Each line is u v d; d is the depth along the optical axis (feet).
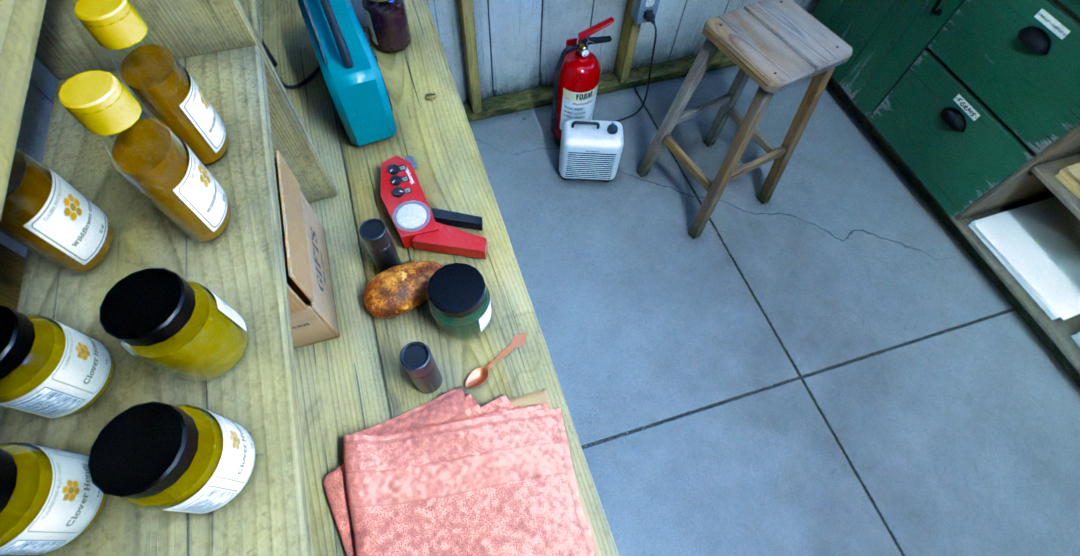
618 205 6.290
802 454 4.923
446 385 2.337
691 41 7.185
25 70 0.678
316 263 2.366
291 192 2.208
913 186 6.479
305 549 1.162
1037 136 4.813
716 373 5.294
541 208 6.252
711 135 6.567
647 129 6.894
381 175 2.758
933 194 5.945
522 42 6.366
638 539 4.558
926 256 6.004
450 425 2.128
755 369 5.320
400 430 2.196
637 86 7.283
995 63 4.991
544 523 1.971
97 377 1.266
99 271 1.484
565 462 2.158
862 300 5.718
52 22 1.699
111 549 1.151
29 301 1.436
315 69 3.261
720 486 4.777
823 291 5.765
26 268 1.485
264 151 1.706
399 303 2.368
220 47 1.934
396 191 2.680
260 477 1.226
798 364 5.353
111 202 1.599
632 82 7.174
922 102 5.789
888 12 5.918
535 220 6.167
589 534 1.978
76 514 1.100
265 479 1.224
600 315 5.586
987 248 5.655
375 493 1.999
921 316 5.635
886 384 5.264
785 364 5.351
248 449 1.186
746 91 7.266
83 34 1.758
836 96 7.244
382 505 1.983
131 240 1.535
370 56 2.670
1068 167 4.814
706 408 5.142
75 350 1.207
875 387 5.247
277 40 3.437
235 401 1.311
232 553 1.150
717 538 4.570
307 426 2.242
